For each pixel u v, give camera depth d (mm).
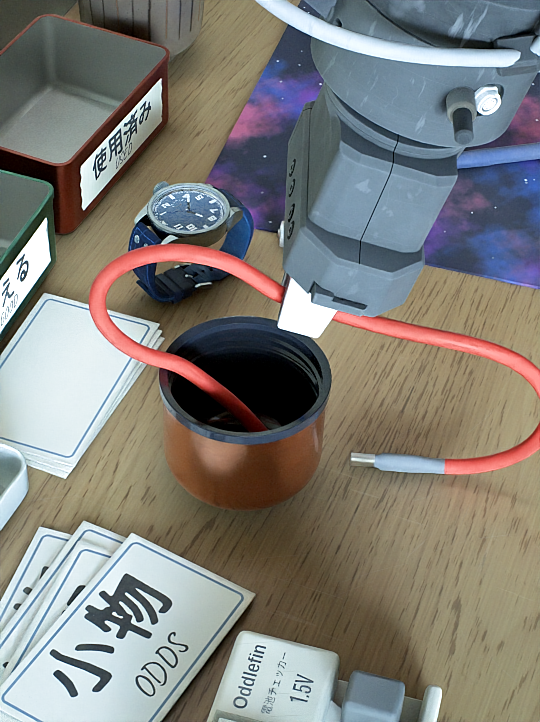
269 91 1050
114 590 747
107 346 867
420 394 854
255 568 765
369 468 815
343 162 626
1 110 1000
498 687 721
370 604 752
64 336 872
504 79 600
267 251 935
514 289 918
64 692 705
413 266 651
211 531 781
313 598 754
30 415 828
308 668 689
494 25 578
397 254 652
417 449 825
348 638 738
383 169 626
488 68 592
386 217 642
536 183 988
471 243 944
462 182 986
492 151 992
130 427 830
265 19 1116
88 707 700
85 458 813
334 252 640
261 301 904
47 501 791
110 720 696
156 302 900
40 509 788
